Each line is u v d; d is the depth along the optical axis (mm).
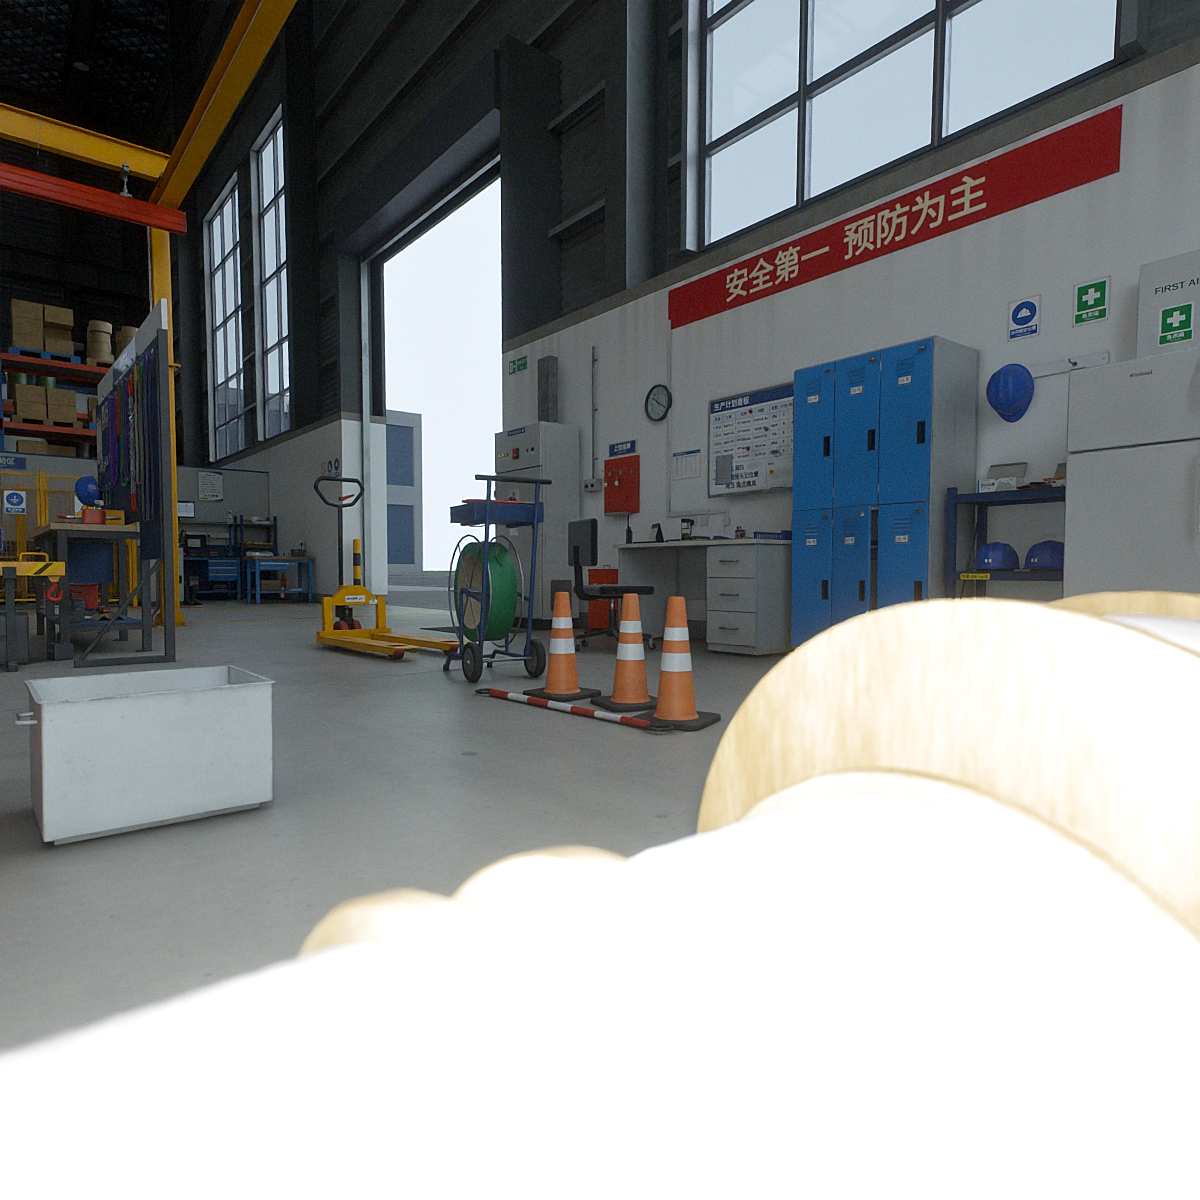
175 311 24350
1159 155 3823
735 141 6770
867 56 5732
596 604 6910
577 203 8505
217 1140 201
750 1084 264
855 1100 237
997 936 350
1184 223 3749
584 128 8341
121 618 5450
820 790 527
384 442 12593
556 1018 234
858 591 4483
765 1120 259
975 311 4501
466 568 4292
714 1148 278
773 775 637
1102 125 4001
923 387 4213
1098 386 3450
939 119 5318
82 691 1922
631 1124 209
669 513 6466
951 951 333
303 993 267
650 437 6650
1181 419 3224
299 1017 249
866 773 500
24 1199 184
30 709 1818
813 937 324
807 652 608
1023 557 4322
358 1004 257
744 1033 266
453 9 10461
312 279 14181
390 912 301
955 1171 253
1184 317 3627
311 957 316
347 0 12851
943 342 4235
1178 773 425
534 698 3214
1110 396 3415
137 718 1660
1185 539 3221
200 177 21021
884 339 4942
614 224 6979
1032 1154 270
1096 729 455
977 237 4487
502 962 255
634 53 7039
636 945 308
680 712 2800
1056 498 4142
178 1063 229
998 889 383
